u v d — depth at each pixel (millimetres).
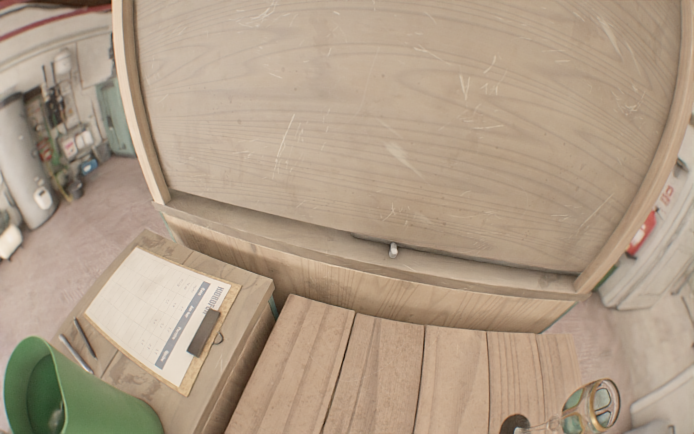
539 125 225
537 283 357
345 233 460
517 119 233
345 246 432
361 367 337
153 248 438
